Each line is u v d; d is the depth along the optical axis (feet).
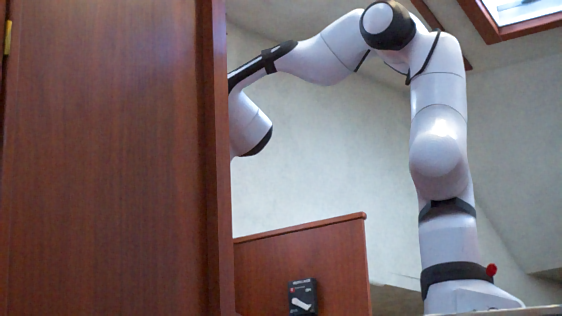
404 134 12.566
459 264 6.585
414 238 12.386
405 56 7.334
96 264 4.886
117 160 5.237
